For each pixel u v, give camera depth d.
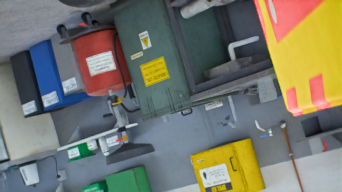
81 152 7.747
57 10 6.283
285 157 6.432
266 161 6.561
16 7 5.780
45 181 8.478
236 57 6.510
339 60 0.205
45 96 7.466
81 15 6.633
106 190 7.862
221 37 6.656
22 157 7.908
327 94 0.229
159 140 7.306
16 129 7.935
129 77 6.787
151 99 6.495
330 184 6.201
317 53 0.226
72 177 8.183
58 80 7.372
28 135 8.007
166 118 6.579
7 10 5.792
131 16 6.493
